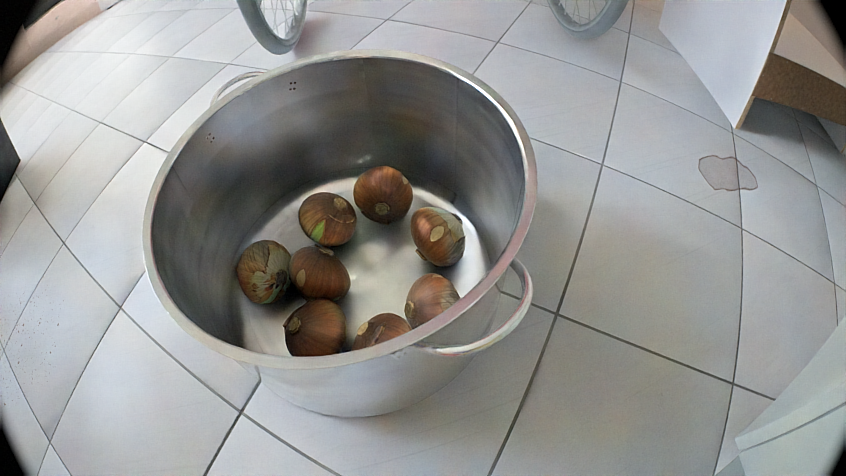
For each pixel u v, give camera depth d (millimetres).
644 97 802
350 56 484
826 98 613
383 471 434
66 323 528
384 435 458
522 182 378
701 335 504
